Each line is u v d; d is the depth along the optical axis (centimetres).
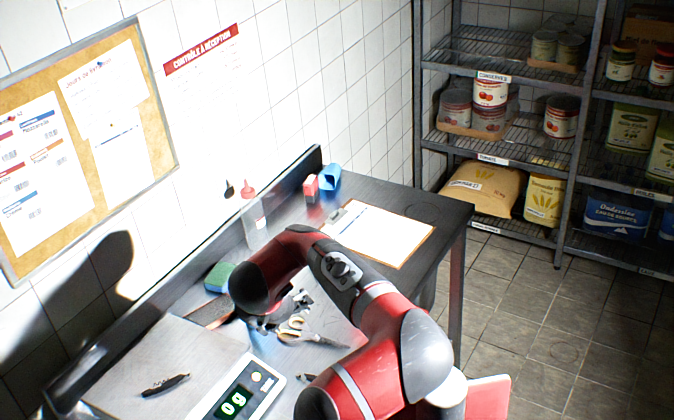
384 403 87.7
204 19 168.7
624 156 309.2
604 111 295.8
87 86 141.9
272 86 201.8
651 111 265.4
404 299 100.1
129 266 168.9
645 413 243.3
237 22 179.8
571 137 293.9
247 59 187.9
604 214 291.5
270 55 196.8
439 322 286.5
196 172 181.6
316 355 164.0
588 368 261.5
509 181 319.6
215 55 175.5
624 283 297.7
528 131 327.7
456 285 228.6
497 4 298.8
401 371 88.3
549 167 279.0
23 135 131.8
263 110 201.0
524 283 302.1
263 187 212.1
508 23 301.2
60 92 136.7
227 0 174.4
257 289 120.1
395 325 93.6
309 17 209.5
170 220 177.6
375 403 87.2
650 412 243.4
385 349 90.1
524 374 261.3
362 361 89.4
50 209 142.2
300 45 209.2
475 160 335.3
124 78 150.1
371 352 90.3
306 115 223.2
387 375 88.1
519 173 326.6
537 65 264.3
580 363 263.7
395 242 196.2
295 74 211.0
